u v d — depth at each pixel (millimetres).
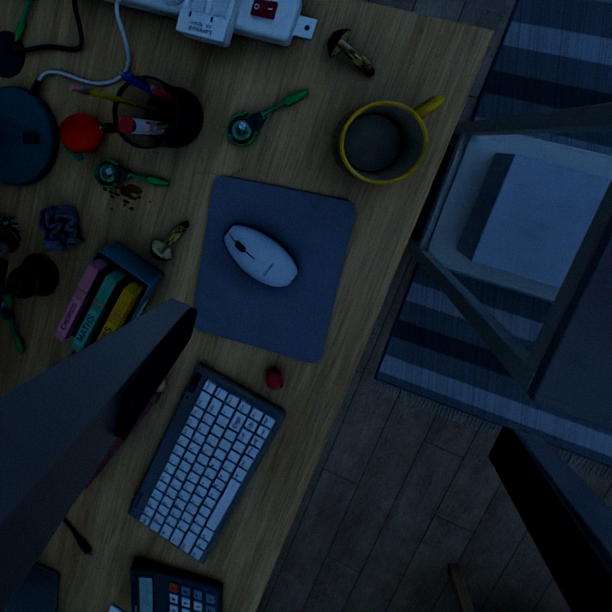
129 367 61
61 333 528
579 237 840
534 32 1013
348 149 466
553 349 460
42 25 556
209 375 554
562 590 53
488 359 1155
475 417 1194
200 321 556
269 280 487
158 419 602
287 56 478
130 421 59
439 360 1190
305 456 549
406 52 445
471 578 1269
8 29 571
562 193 836
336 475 1336
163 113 526
